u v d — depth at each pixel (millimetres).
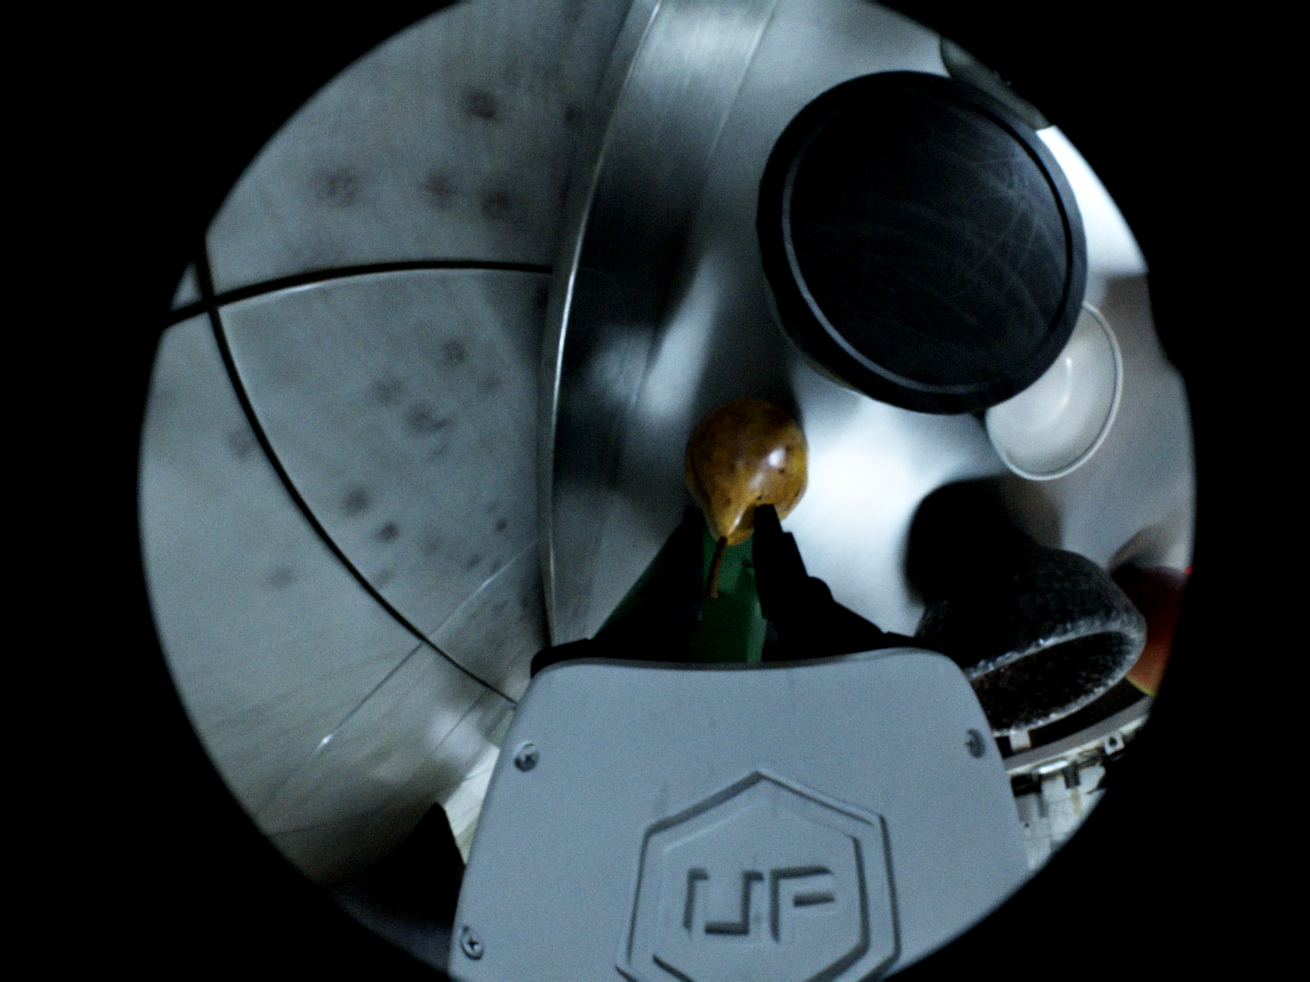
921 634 128
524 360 120
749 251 123
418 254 51
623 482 257
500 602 210
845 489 170
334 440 54
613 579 357
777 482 124
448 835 176
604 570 355
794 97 59
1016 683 96
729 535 116
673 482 231
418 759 152
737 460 124
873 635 61
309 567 55
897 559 173
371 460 71
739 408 134
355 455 64
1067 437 67
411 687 128
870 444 148
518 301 96
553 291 93
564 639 392
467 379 96
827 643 59
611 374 154
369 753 91
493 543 168
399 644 110
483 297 81
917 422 127
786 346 144
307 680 53
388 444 75
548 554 207
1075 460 62
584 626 496
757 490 121
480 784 416
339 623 71
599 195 69
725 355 162
